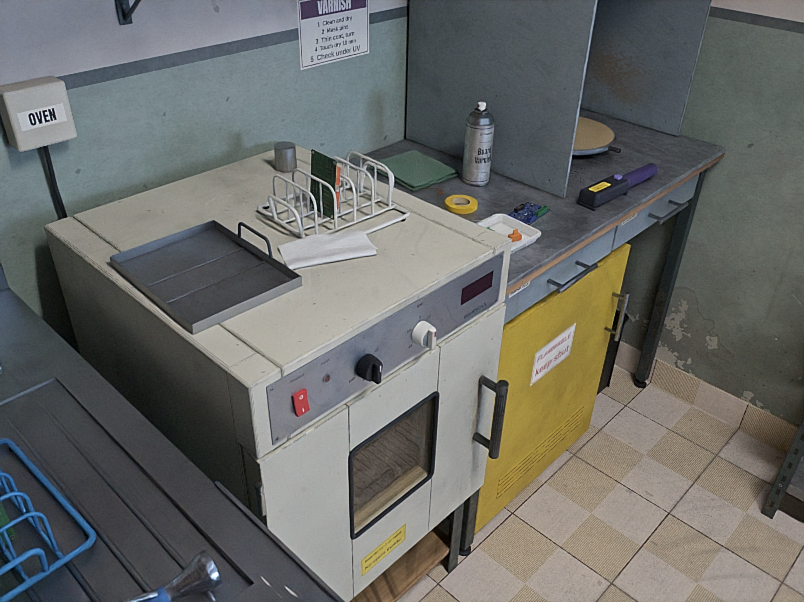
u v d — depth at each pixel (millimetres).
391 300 1085
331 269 1154
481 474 1567
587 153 1804
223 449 1064
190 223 1271
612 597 1749
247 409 944
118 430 997
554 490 2024
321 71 1636
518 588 1764
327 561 1231
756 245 1993
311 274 1140
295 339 998
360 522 1293
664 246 2193
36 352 1135
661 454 2150
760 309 2057
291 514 1094
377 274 1145
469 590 1756
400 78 1833
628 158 1850
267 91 1550
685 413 2302
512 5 1539
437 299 1151
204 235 1233
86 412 1034
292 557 827
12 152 1219
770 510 1950
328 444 1090
